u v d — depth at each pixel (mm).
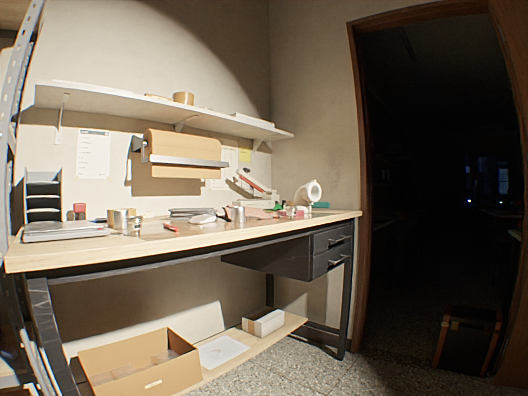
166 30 1099
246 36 1551
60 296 776
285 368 1282
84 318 845
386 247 2078
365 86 1363
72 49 760
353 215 1212
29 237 362
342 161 1426
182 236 529
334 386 1088
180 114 1041
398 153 3555
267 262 1130
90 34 806
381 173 3938
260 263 1158
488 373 852
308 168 1577
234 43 1471
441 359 1038
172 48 1142
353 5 1275
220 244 641
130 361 892
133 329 1017
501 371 736
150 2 999
